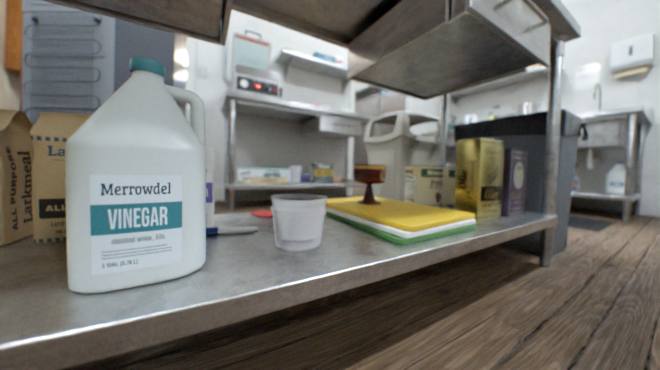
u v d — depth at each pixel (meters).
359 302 0.624
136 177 0.278
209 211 0.560
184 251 0.314
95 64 1.200
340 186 2.346
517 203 0.870
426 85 0.978
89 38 1.171
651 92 2.106
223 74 2.240
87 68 1.199
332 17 0.800
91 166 0.257
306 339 0.482
